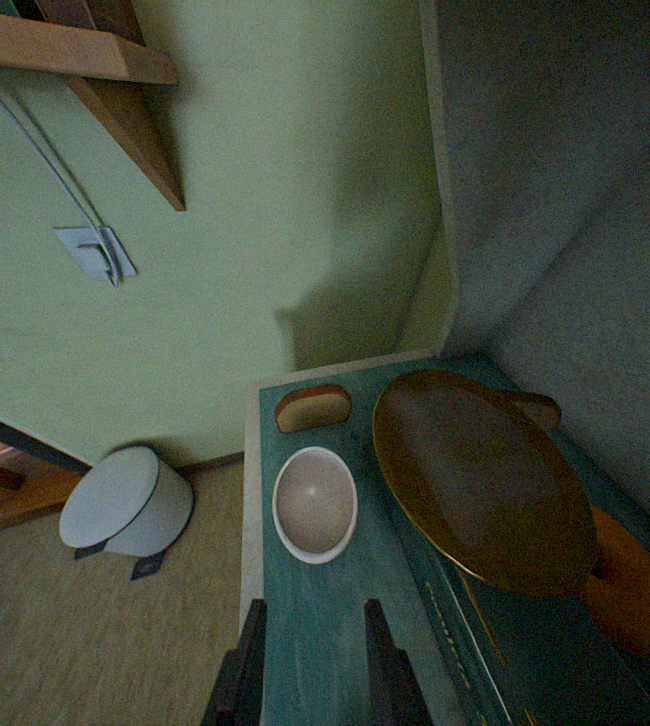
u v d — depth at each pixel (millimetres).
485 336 418
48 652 801
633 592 214
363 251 551
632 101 224
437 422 227
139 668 767
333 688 201
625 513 283
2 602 878
